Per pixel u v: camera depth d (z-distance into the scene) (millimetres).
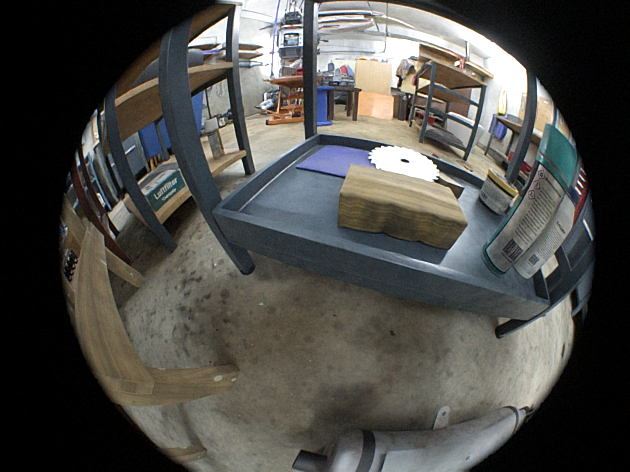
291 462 89
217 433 103
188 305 273
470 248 197
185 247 377
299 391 196
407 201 169
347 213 193
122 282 263
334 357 238
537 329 163
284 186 282
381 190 180
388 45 2258
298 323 276
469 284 130
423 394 177
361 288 322
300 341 254
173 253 361
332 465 59
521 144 163
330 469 53
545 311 87
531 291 132
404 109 1997
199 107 787
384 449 76
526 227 100
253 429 133
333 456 76
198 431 88
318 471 55
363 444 88
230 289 310
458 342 231
